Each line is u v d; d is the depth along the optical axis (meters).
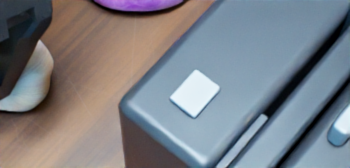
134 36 0.480
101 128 0.455
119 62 0.473
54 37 0.479
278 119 0.332
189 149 0.326
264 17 0.352
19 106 0.439
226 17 0.352
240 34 0.349
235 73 0.341
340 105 0.337
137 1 0.467
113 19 0.485
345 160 0.325
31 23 0.373
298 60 0.345
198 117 0.332
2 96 0.422
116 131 0.454
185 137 0.328
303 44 0.347
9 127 0.454
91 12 0.487
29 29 0.374
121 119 0.347
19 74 0.408
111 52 0.475
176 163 0.336
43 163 0.445
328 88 0.338
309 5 0.356
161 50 0.477
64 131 0.453
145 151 0.356
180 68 0.341
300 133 0.331
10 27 0.361
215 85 0.333
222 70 0.341
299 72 0.348
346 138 0.319
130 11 0.487
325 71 0.342
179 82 0.338
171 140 0.328
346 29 0.353
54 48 0.476
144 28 0.483
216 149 0.326
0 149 0.448
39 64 0.424
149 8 0.473
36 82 0.429
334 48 0.347
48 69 0.430
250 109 0.334
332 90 0.339
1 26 0.325
